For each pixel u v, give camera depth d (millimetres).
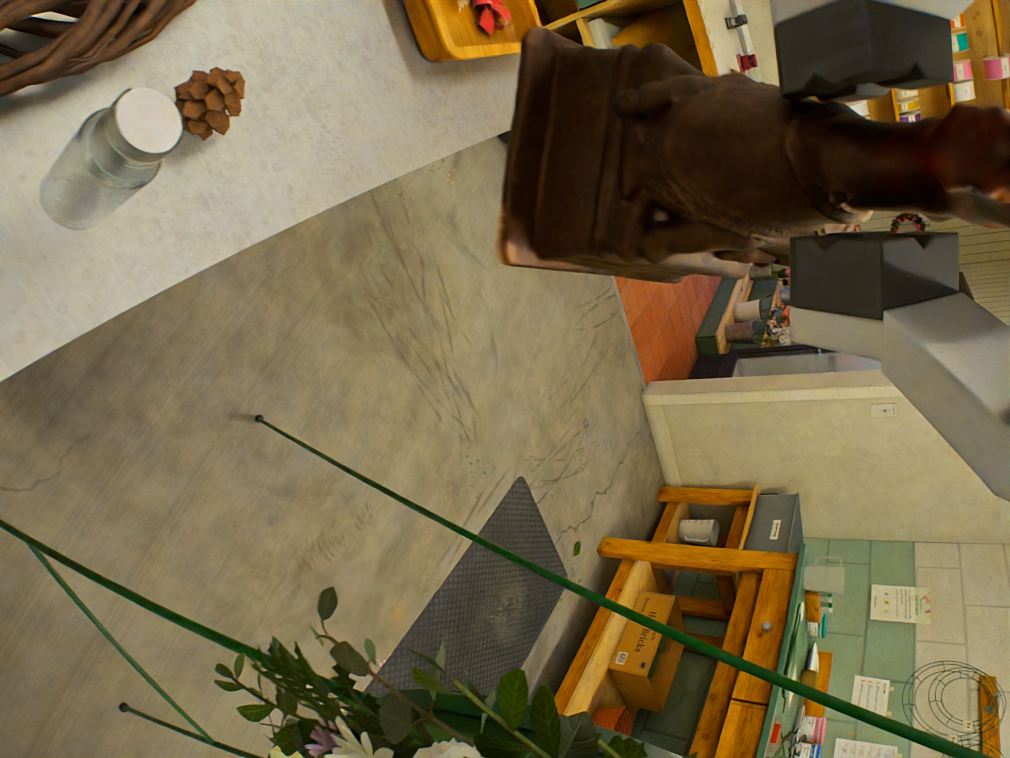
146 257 264
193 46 285
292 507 1308
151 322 1068
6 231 210
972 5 1484
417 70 437
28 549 843
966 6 55
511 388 2067
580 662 2053
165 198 273
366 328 1538
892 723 291
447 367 1795
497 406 1992
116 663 938
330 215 1458
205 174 292
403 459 1615
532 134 102
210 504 1142
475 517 1854
